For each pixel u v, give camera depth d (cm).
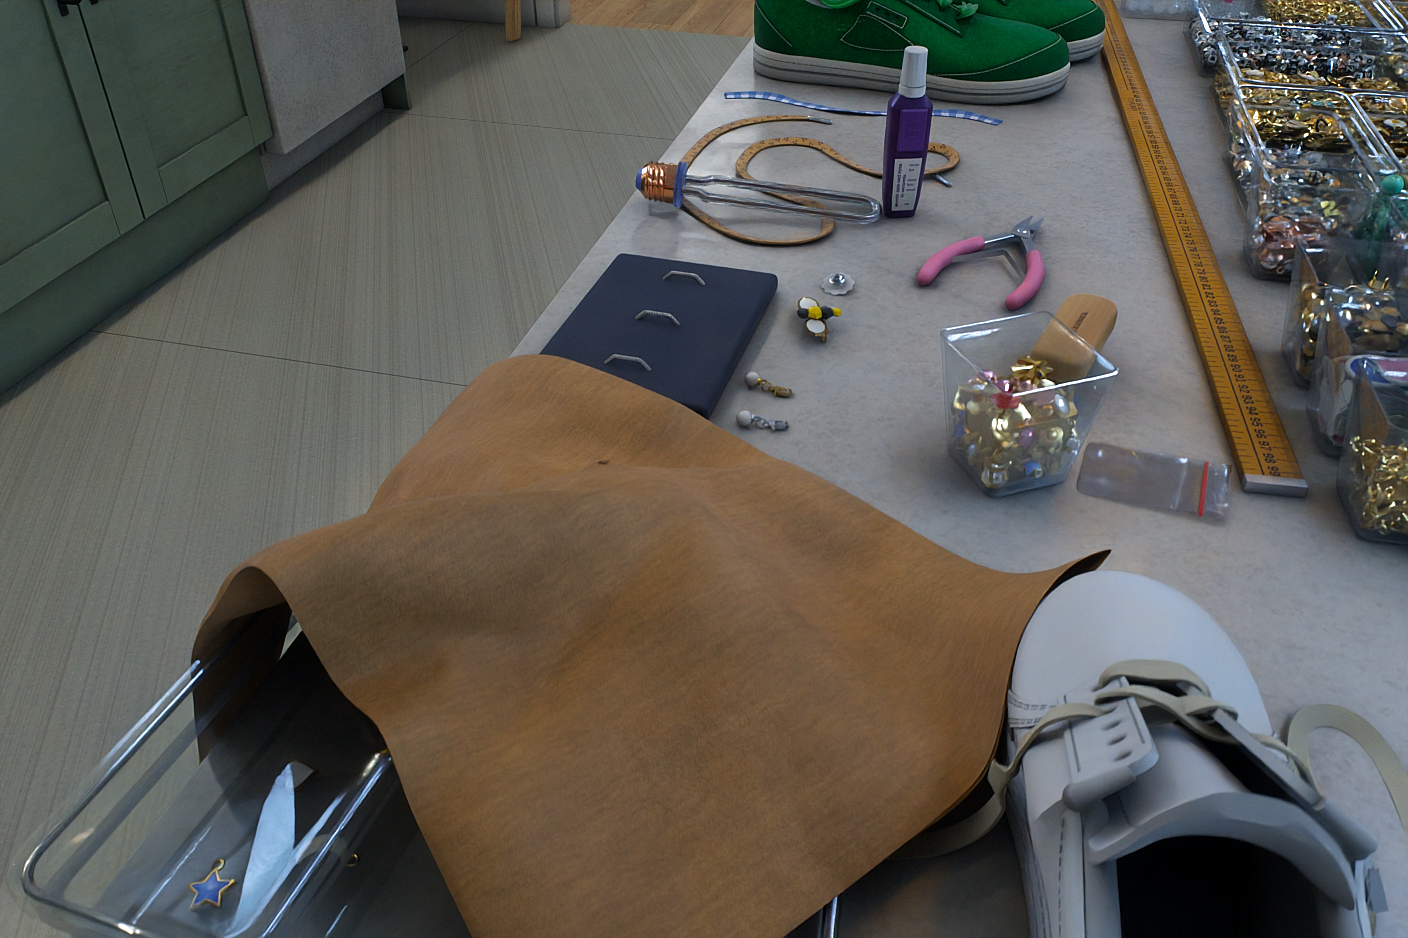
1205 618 38.2
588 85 325.4
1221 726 32.6
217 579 159.7
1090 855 27.0
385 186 268.5
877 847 34.9
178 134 224.4
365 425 189.9
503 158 282.1
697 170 82.2
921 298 66.9
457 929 34.9
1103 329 58.2
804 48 95.4
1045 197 78.4
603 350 59.9
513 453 52.0
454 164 279.1
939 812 35.8
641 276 66.6
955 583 46.4
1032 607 40.2
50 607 155.2
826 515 49.6
